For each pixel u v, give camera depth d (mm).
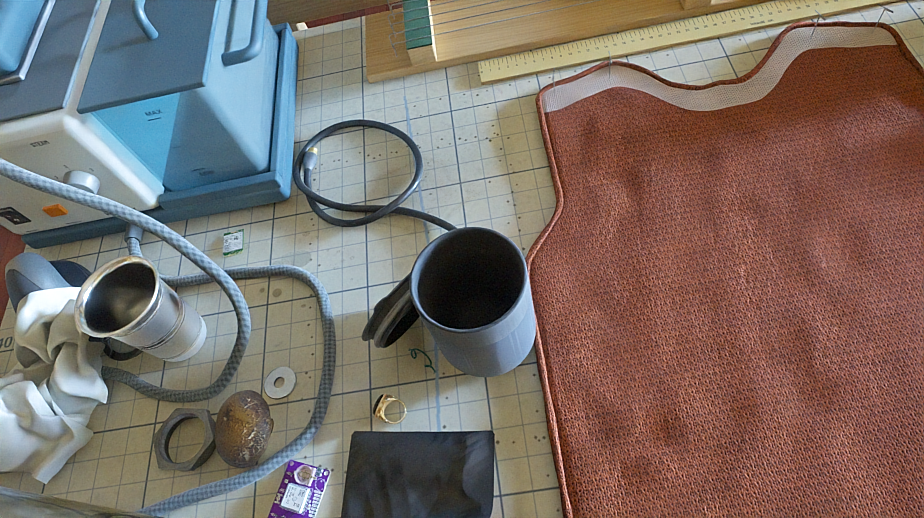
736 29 642
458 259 474
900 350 451
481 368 467
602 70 644
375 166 637
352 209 604
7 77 532
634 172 572
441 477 463
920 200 509
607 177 575
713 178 553
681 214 541
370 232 596
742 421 446
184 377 550
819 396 446
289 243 606
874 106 562
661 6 668
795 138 560
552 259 541
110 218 624
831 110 569
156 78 508
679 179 561
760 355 468
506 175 602
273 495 483
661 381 470
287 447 489
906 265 484
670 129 589
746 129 576
